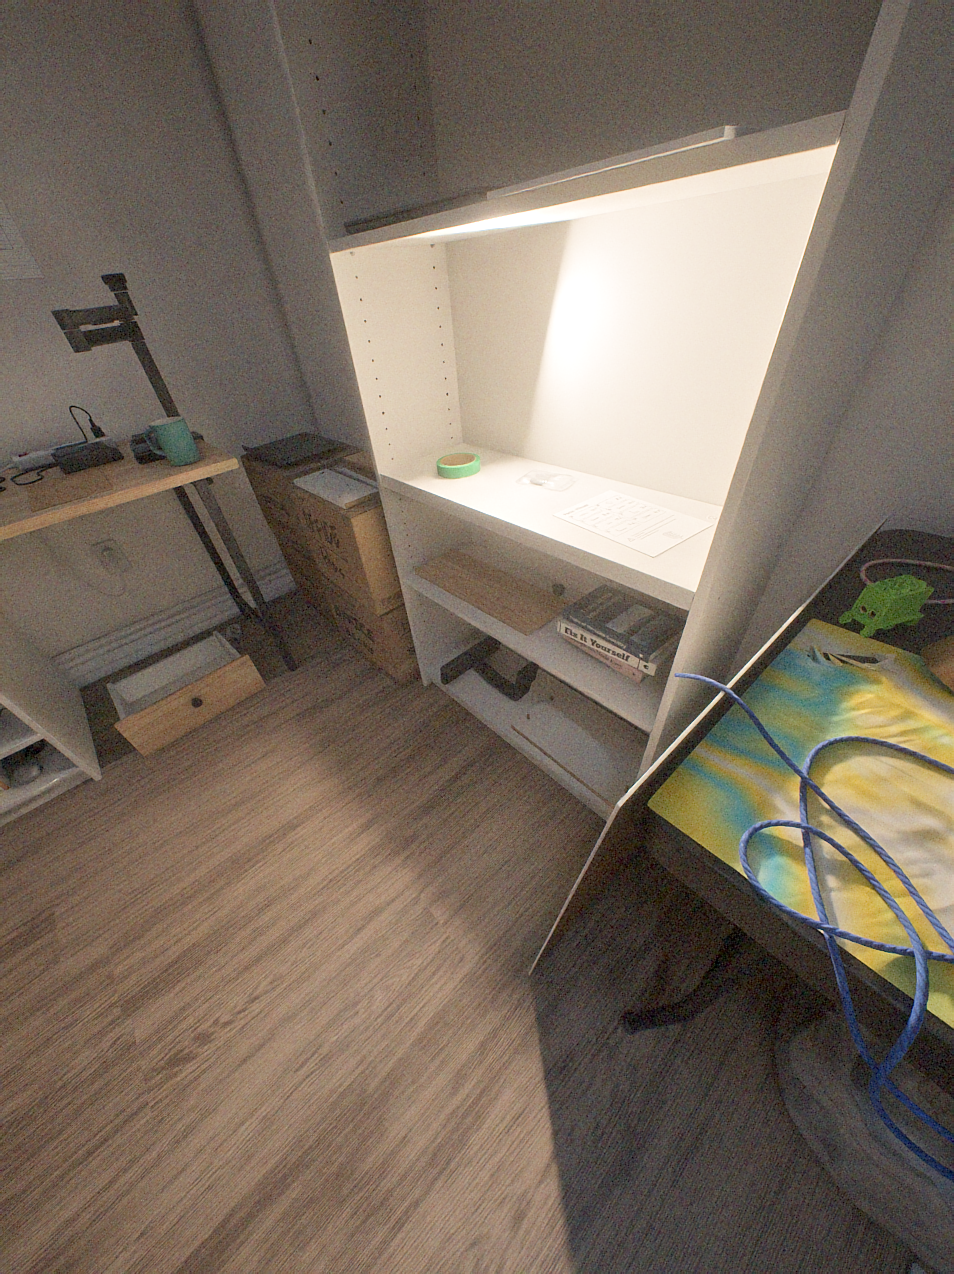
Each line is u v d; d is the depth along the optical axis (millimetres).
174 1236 668
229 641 1796
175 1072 811
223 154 1296
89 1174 725
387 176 763
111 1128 763
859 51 425
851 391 543
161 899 1049
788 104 473
